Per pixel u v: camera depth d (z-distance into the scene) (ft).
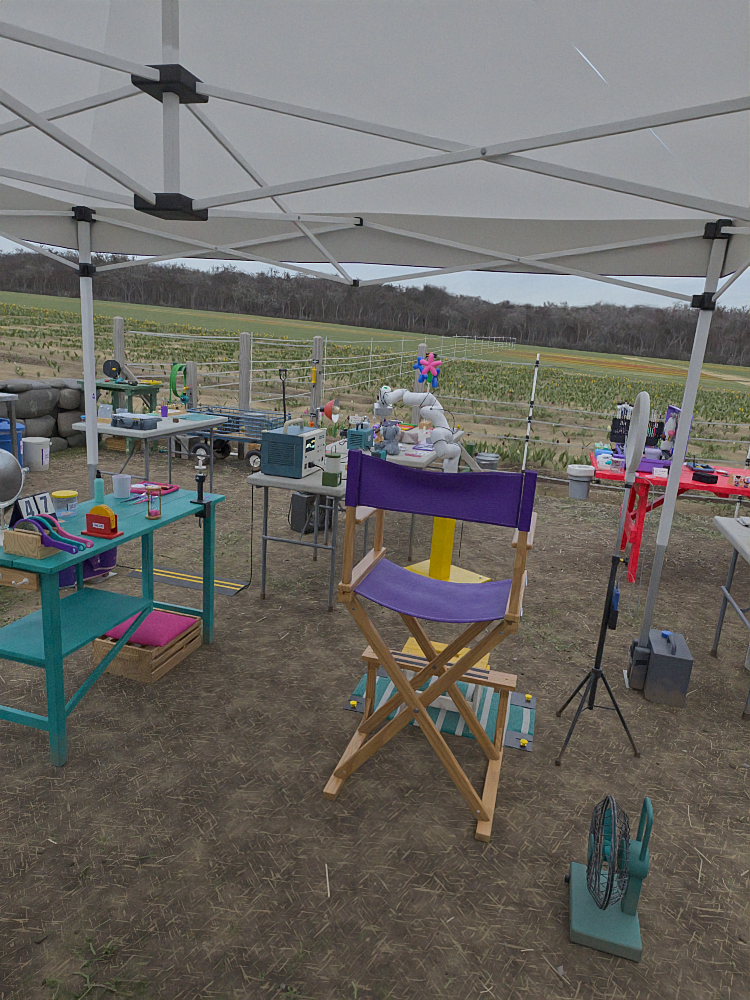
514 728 8.508
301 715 8.463
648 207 8.411
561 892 5.992
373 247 9.717
